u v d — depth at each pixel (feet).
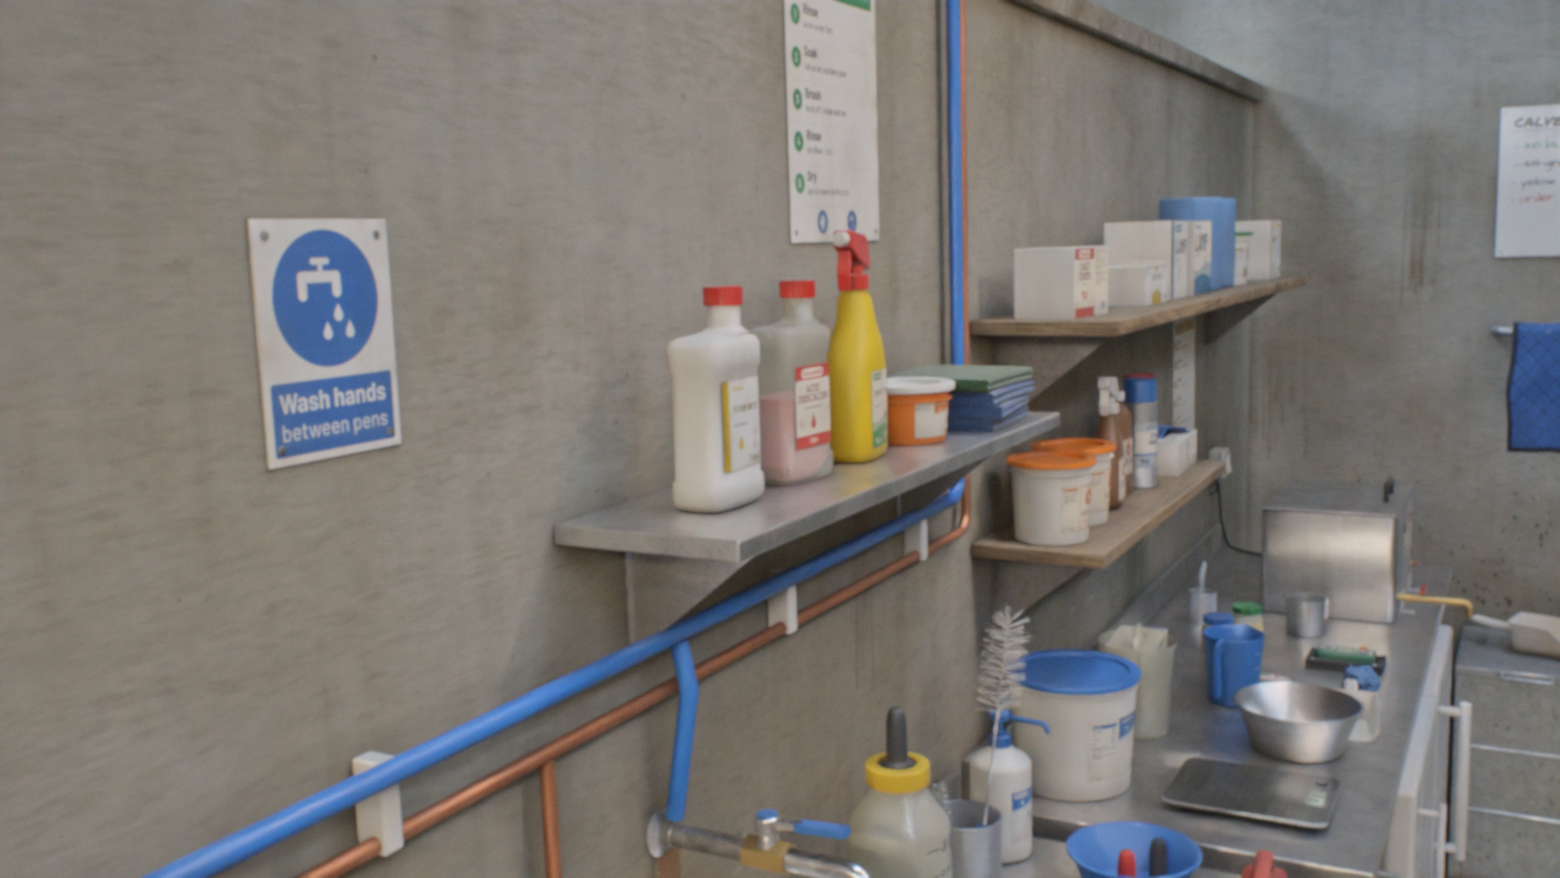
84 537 2.806
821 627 5.774
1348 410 13.825
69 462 2.770
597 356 4.316
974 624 7.386
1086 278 7.052
